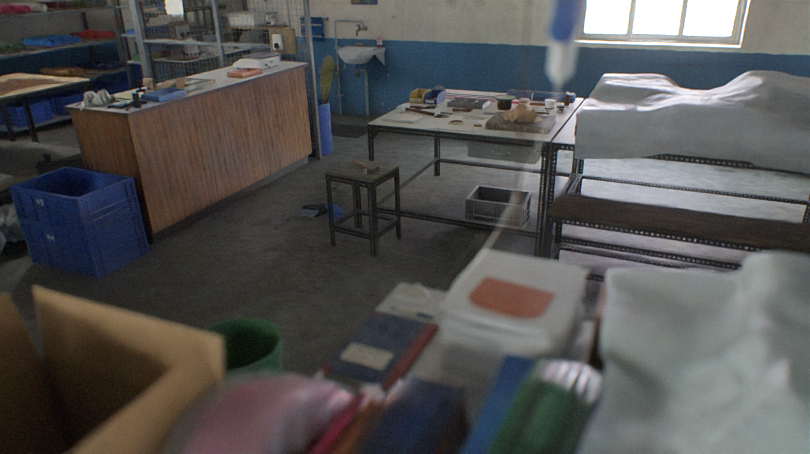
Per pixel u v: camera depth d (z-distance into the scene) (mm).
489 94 4645
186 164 4143
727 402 1080
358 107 7296
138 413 1098
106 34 7473
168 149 3973
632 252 3487
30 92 4601
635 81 3926
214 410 1174
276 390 1247
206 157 4312
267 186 5038
